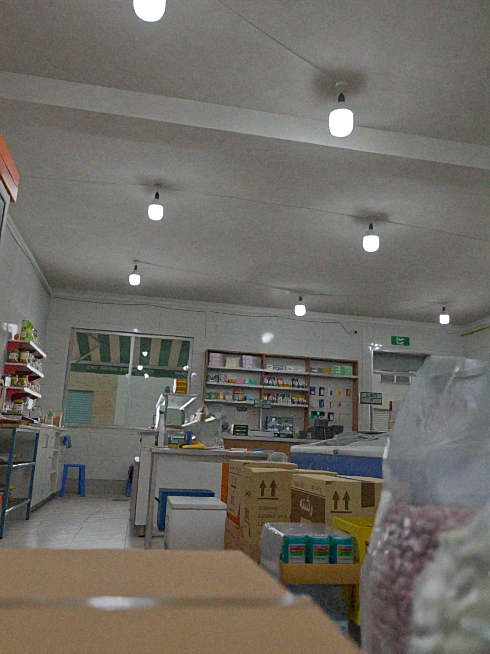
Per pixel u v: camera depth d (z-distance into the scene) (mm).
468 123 3842
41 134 4235
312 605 342
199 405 8597
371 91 3550
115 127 3752
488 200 4974
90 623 294
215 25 3054
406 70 3341
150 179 4877
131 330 8633
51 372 8282
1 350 5884
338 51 3209
